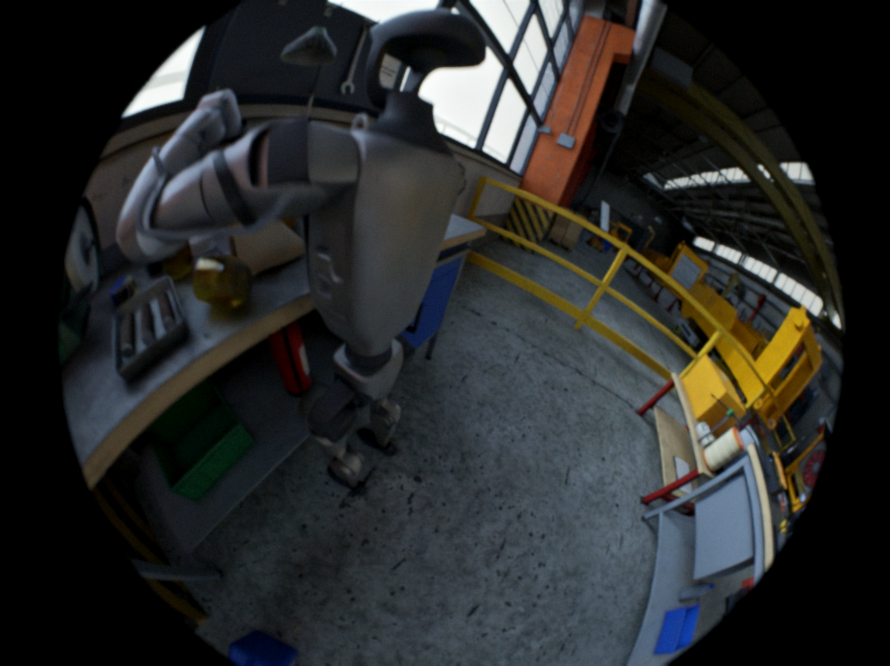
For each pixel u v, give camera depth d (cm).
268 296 31.1
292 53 20.1
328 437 39.2
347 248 20.7
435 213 26.7
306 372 85.1
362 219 18.7
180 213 8.3
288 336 68.8
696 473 70.4
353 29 31.0
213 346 21.1
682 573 39.4
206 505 37.5
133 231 5.6
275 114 43.2
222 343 22.5
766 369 123.9
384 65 55.9
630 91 223.8
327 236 22.9
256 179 11.1
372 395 42.9
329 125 67.8
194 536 25.6
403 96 16.4
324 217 20.5
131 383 10.3
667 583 38.1
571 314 242.8
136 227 5.4
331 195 17.0
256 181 11.2
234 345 24.7
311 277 26.1
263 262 34.2
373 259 22.1
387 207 19.1
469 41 10.8
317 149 12.6
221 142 14.7
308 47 17.9
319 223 21.3
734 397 79.3
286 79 33.3
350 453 60.6
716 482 52.0
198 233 10.4
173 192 7.1
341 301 26.0
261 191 11.0
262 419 73.6
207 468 42.2
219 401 67.6
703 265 464.6
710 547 30.1
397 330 38.0
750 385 151.7
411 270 30.1
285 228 35.3
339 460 58.0
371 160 15.7
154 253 8.5
